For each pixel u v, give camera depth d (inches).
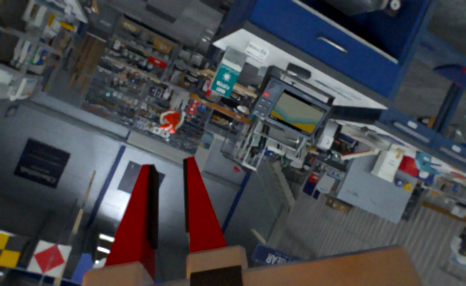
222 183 621.76
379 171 116.80
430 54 110.14
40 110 535.08
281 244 613.92
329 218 529.17
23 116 536.27
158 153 583.36
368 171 122.16
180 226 619.15
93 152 567.85
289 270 3.41
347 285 3.27
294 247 576.91
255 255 298.76
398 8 67.44
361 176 121.70
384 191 126.07
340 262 3.41
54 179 556.71
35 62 164.67
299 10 57.85
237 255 4.42
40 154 546.63
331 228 516.25
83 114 557.12
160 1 214.98
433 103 180.45
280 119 71.49
